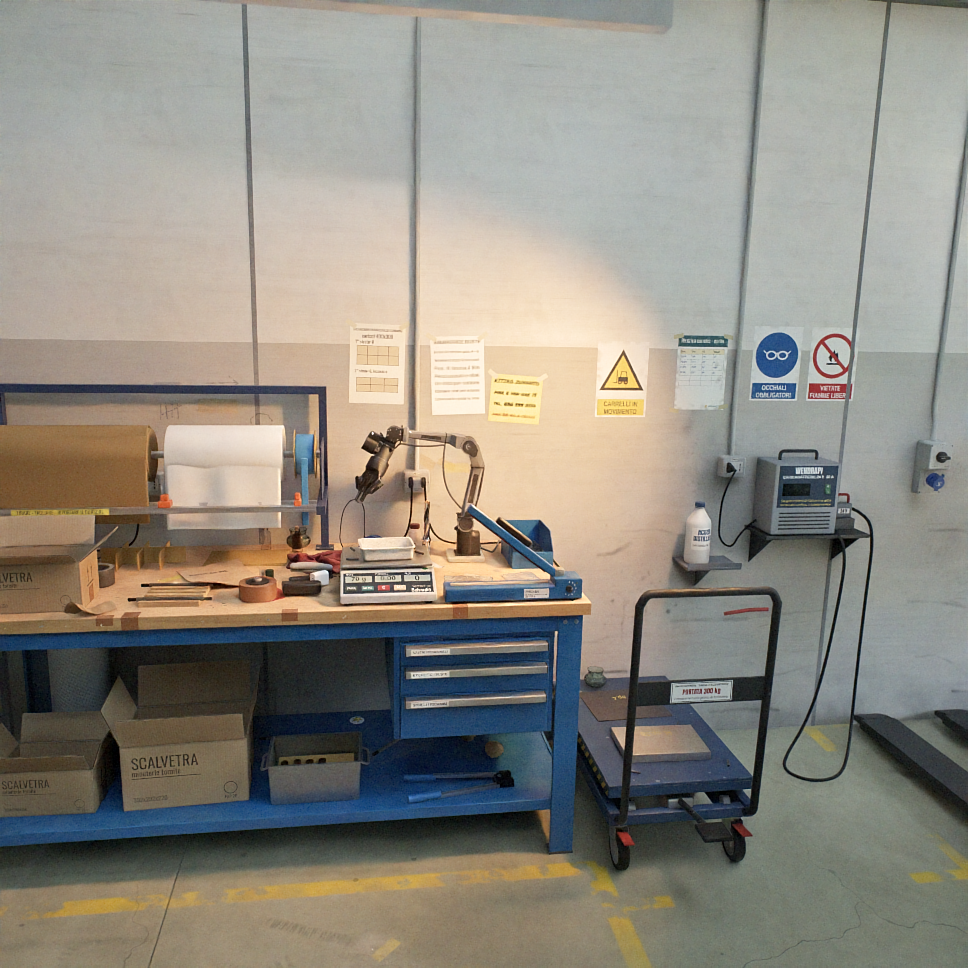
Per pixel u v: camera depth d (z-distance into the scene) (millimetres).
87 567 2581
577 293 3285
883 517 3676
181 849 2863
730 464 3442
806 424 3536
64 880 2696
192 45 2919
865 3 3227
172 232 3028
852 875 2798
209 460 2853
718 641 3678
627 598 3574
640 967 2382
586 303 3298
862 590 3732
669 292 3338
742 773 2842
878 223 3408
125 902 2602
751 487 3556
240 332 3130
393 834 2969
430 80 3054
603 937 2495
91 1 2848
